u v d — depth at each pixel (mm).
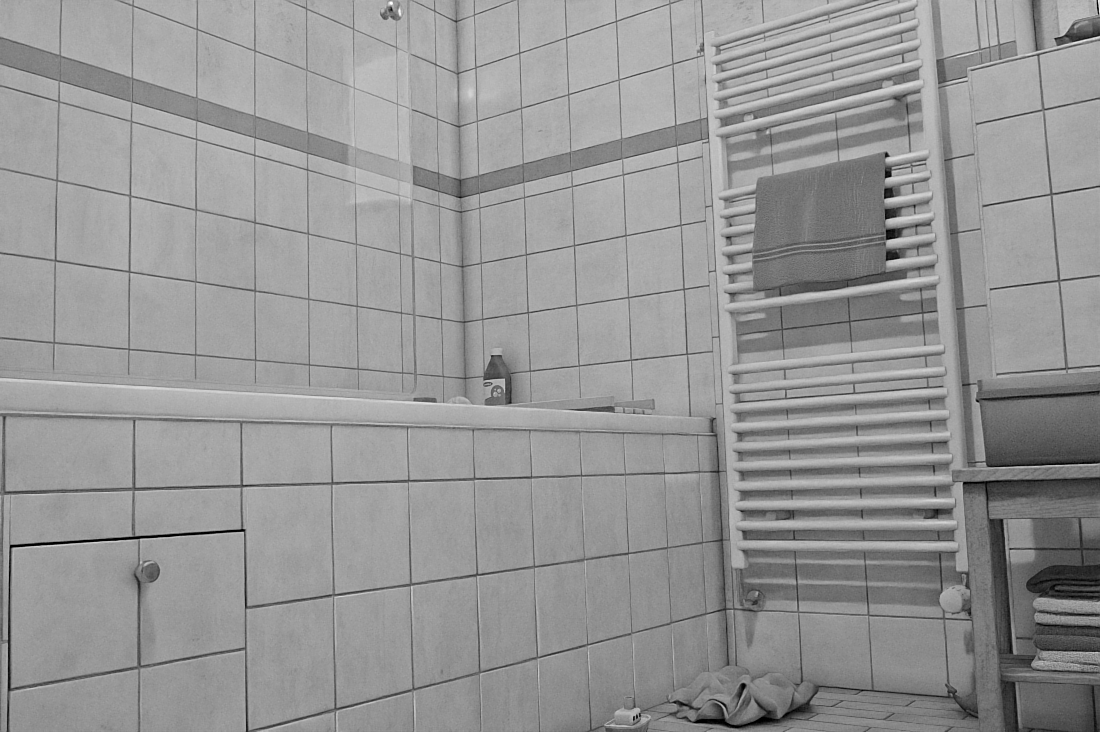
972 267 2099
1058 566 1578
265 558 1364
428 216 2806
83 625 1157
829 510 2240
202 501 1295
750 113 2329
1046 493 1496
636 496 2105
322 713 1418
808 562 2260
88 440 1182
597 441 2011
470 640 1668
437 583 1619
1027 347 1847
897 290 2101
